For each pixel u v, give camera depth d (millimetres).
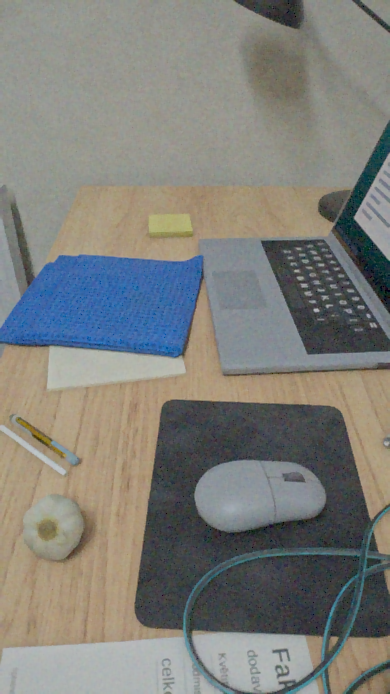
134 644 325
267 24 897
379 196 681
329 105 989
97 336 571
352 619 331
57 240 821
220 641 328
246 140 1031
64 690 301
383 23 733
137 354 572
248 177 1081
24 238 1160
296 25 765
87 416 498
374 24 898
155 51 922
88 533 393
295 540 385
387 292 618
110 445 468
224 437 472
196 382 541
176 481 430
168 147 1037
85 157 1046
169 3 873
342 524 396
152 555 374
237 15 887
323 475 436
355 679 304
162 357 569
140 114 994
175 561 370
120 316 615
